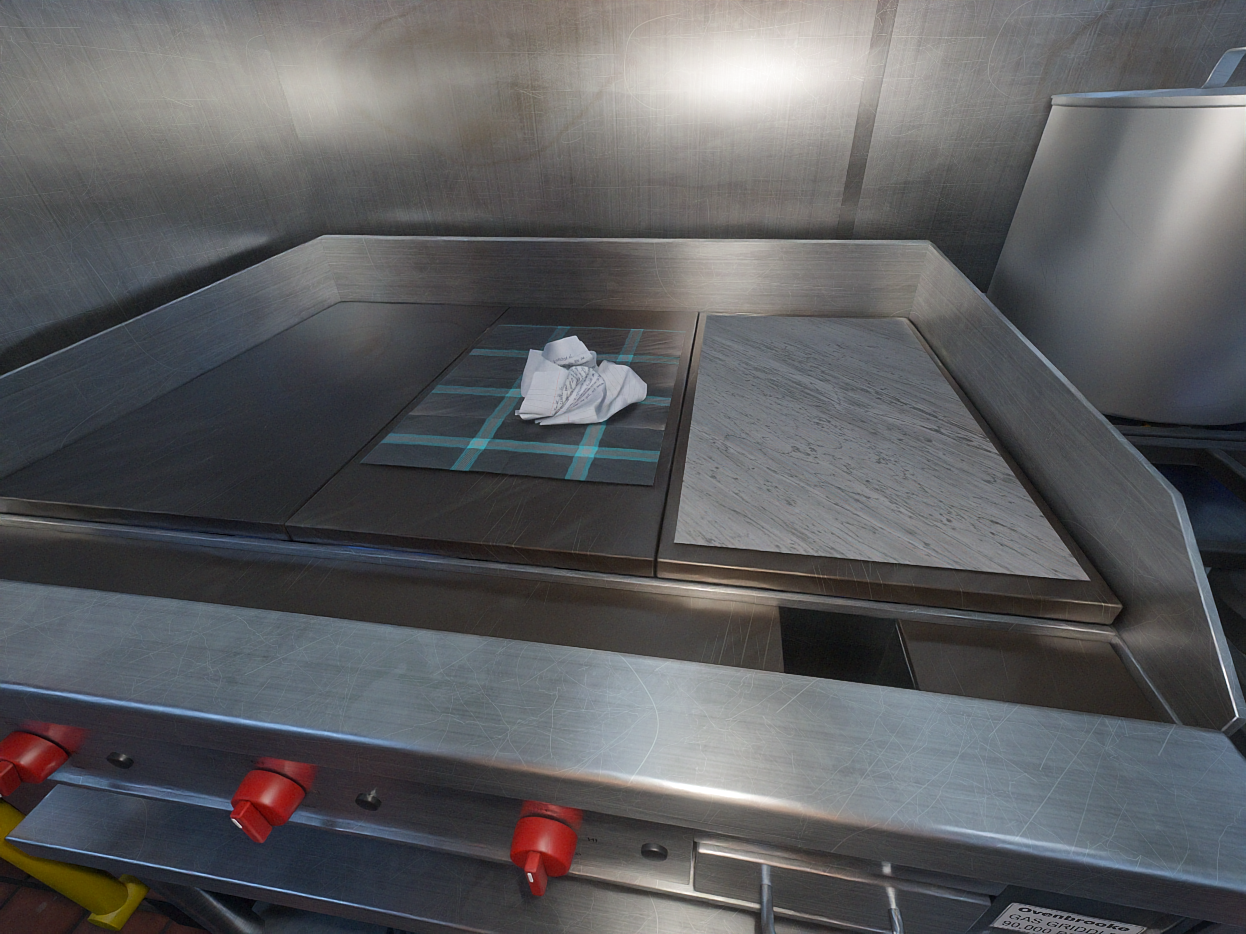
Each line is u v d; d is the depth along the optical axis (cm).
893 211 78.2
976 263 80.2
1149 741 27.1
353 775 37.7
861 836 24.9
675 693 29.8
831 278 76.7
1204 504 54.5
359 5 74.8
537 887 35.4
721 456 49.2
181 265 68.8
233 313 71.5
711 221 82.8
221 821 53.0
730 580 38.8
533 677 30.8
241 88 75.5
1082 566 37.3
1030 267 55.3
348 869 49.4
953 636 36.1
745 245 76.1
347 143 85.0
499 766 27.1
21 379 50.6
